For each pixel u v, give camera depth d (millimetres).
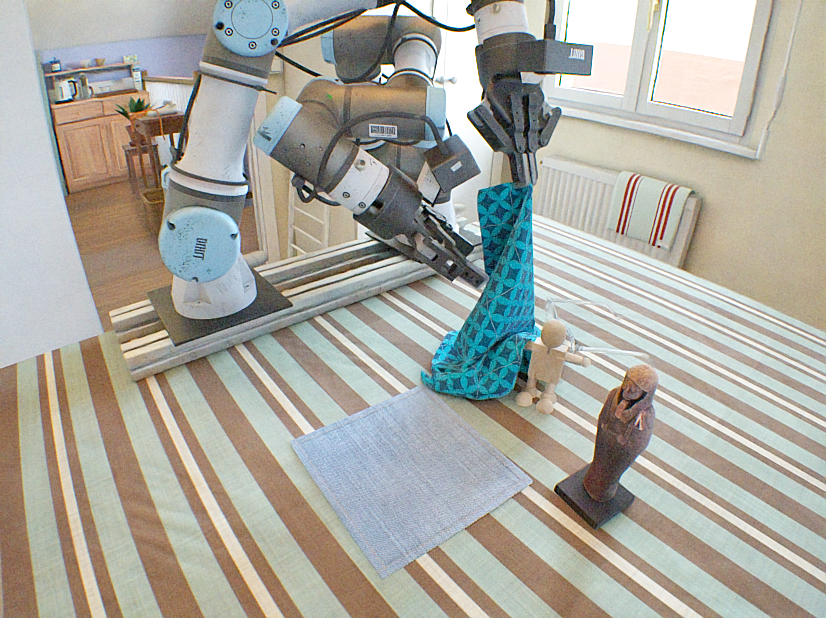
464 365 588
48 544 366
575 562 394
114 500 423
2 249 1381
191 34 4453
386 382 613
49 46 3581
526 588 373
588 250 1034
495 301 565
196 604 342
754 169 1502
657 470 488
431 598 365
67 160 3830
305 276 839
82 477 441
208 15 4328
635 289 874
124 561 366
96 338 667
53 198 1480
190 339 603
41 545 364
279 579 372
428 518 434
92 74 3986
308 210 2140
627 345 705
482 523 432
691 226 1697
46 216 1479
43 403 532
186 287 630
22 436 479
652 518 433
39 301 1550
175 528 405
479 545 411
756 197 1527
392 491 461
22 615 304
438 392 599
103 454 473
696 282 915
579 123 2005
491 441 527
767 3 1273
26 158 1353
